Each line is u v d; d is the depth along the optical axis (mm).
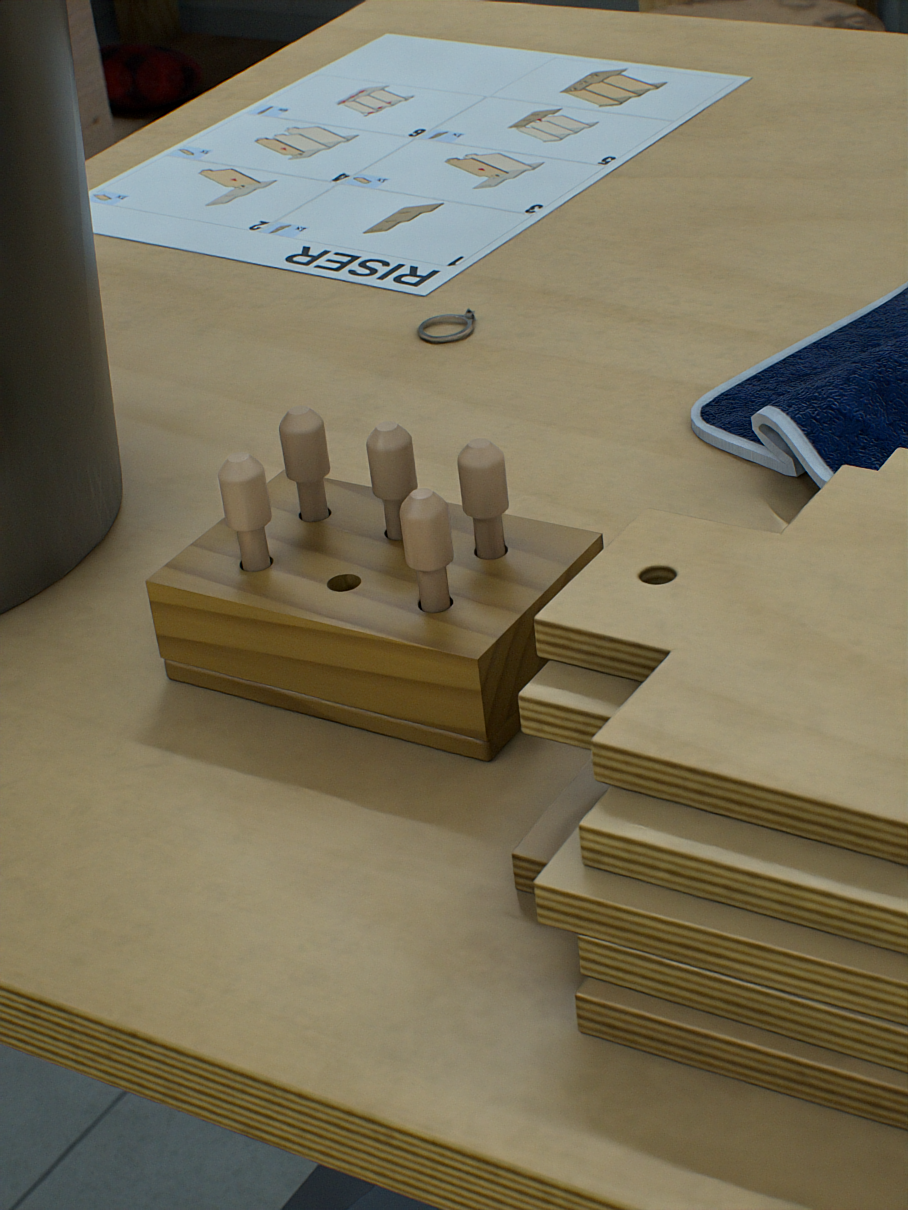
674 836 510
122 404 839
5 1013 574
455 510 675
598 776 529
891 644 545
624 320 856
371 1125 517
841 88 1043
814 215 922
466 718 619
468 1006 542
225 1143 1793
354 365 847
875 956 488
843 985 489
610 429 783
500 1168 500
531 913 569
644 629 561
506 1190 503
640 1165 493
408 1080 523
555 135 1027
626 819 518
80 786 635
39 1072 1884
